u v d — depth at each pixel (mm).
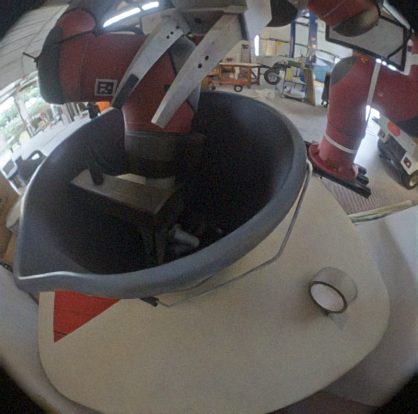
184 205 393
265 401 137
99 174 140
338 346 182
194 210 417
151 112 149
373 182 1617
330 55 5130
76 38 67
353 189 441
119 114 237
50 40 51
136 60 94
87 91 111
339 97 304
